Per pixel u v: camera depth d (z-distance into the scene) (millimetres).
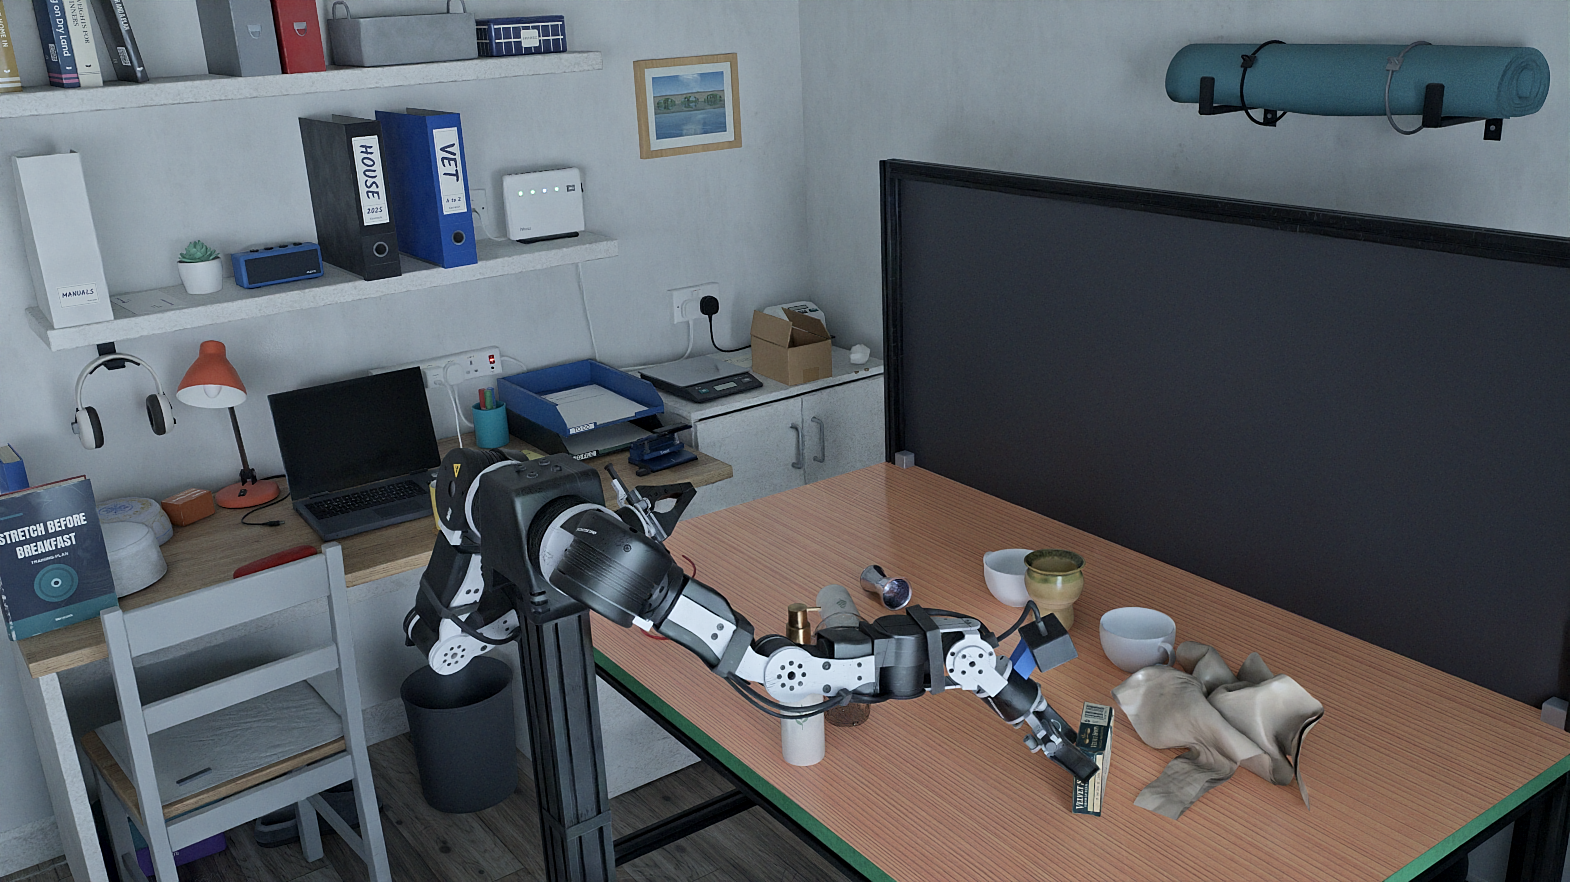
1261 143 2544
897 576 2202
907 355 2640
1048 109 2952
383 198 2744
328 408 2860
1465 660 1801
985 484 2534
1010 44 2998
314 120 2797
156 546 2517
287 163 2896
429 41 2782
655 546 1379
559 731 1570
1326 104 2223
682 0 3366
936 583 2170
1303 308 1884
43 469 2756
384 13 2941
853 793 1619
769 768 1678
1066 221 2215
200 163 2793
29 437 2726
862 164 3510
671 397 3276
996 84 3060
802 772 1667
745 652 1413
